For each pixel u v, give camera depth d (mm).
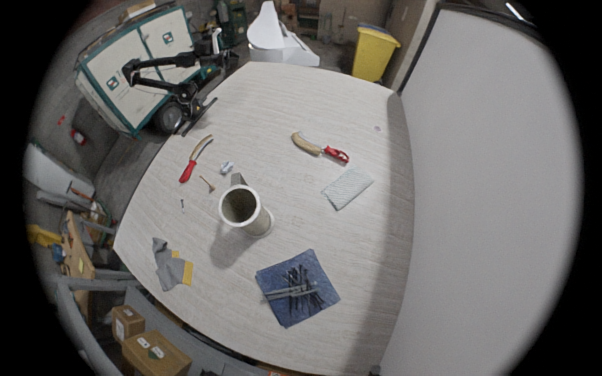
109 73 489
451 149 386
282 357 303
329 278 435
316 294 376
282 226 504
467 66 265
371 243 487
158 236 444
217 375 290
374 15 2540
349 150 656
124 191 1308
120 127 1000
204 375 264
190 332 491
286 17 5416
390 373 209
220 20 2497
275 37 1182
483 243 192
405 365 193
